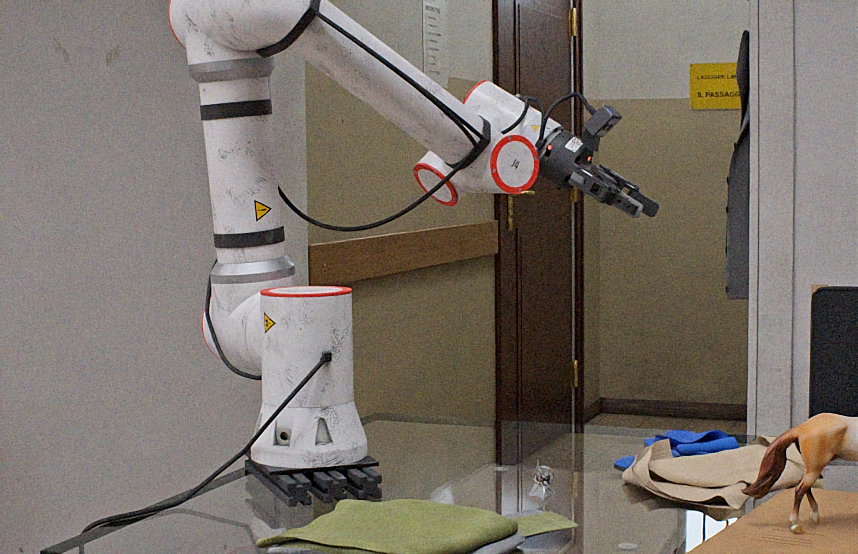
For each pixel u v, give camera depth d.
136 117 2.853
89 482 2.729
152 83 2.904
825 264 2.896
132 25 2.827
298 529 1.492
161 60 2.933
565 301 5.833
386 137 4.050
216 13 1.692
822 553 1.385
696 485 1.687
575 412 5.995
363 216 3.914
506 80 5.054
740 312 6.096
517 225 5.210
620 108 6.224
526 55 5.242
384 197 4.047
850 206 2.864
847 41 2.835
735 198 3.558
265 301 1.703
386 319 4.083
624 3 6.171
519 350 5.253
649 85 6.162
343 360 1.710
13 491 2.508
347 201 3.814
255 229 1.796
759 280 2.938
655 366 6.269
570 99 5.837
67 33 2.624
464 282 4.686
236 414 3.273
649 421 6.156
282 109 3.406
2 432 2.476
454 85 4.554
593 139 1.920
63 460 2.648
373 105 1.762
